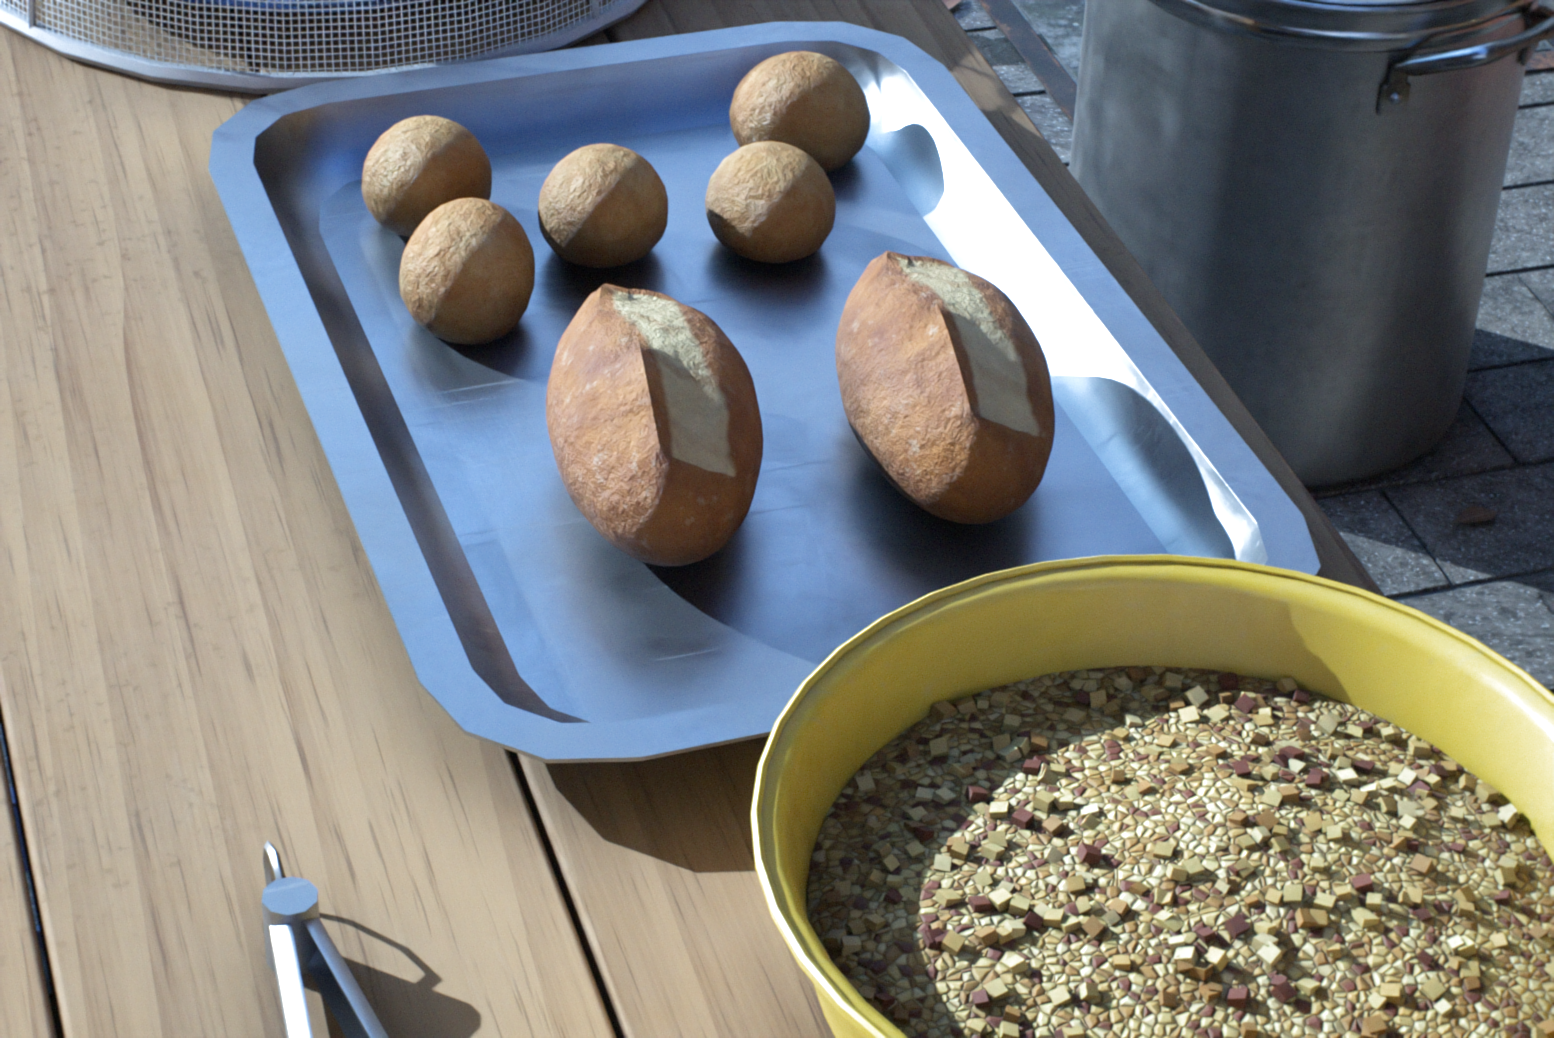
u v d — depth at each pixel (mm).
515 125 1220
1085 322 1104
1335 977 779
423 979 867
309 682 965
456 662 940
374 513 996
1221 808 820
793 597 1004
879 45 1249
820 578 1012
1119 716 864
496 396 1086
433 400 1083
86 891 890
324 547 1018
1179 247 2255
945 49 1295
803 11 1317
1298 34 2125
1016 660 874
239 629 984
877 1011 740
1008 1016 766
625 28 1300
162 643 977
